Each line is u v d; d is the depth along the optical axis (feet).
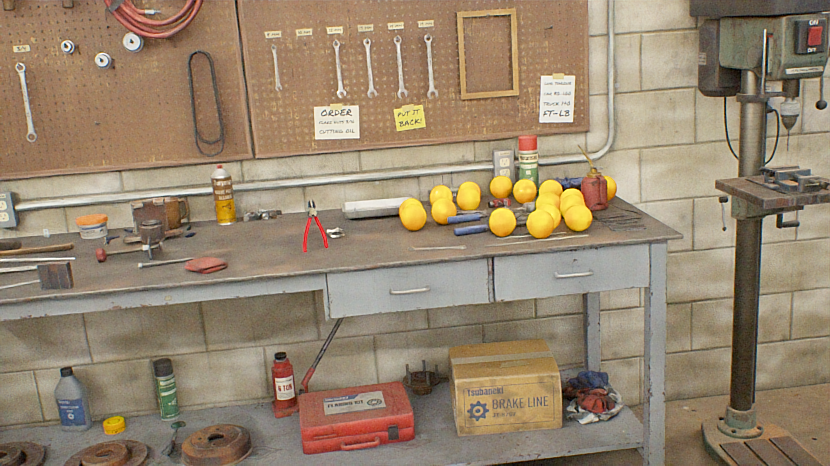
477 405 8.644
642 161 9.827
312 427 8.477
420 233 8.157
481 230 8.011
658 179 9.902
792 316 10.568
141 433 9.258
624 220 8.021
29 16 8.602
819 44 7.457
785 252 10.327
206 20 8.805
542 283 7.566
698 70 9.240
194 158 9.154
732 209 8.919
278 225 8.877
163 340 9.721
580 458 9.482
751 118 8.574
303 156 9.362
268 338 9.857
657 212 10.007
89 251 8.338
